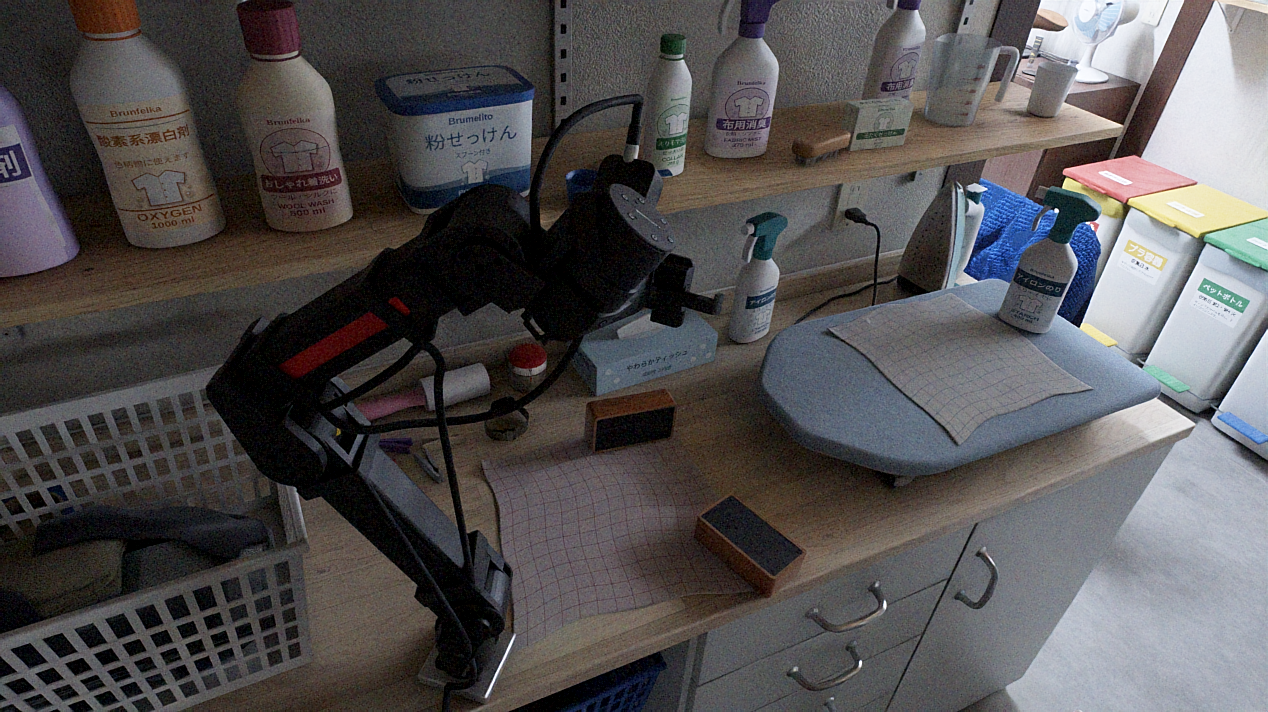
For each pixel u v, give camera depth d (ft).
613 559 3.231
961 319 4.336
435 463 3.575
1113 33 9.381
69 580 2.606
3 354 3.168
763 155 3.533
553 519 3.393
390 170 3.217
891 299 5.011
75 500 2.977
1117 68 9.833
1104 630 6.313
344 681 2.751
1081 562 4.727
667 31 3.608
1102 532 4.575
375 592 3.054
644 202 1.792
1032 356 4.077
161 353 3.450
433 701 2.707
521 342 4.221
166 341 3.429
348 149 3.293
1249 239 7.936
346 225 2.815
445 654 2.656
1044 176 9.823
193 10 2.780
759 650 3.481
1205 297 8.178
